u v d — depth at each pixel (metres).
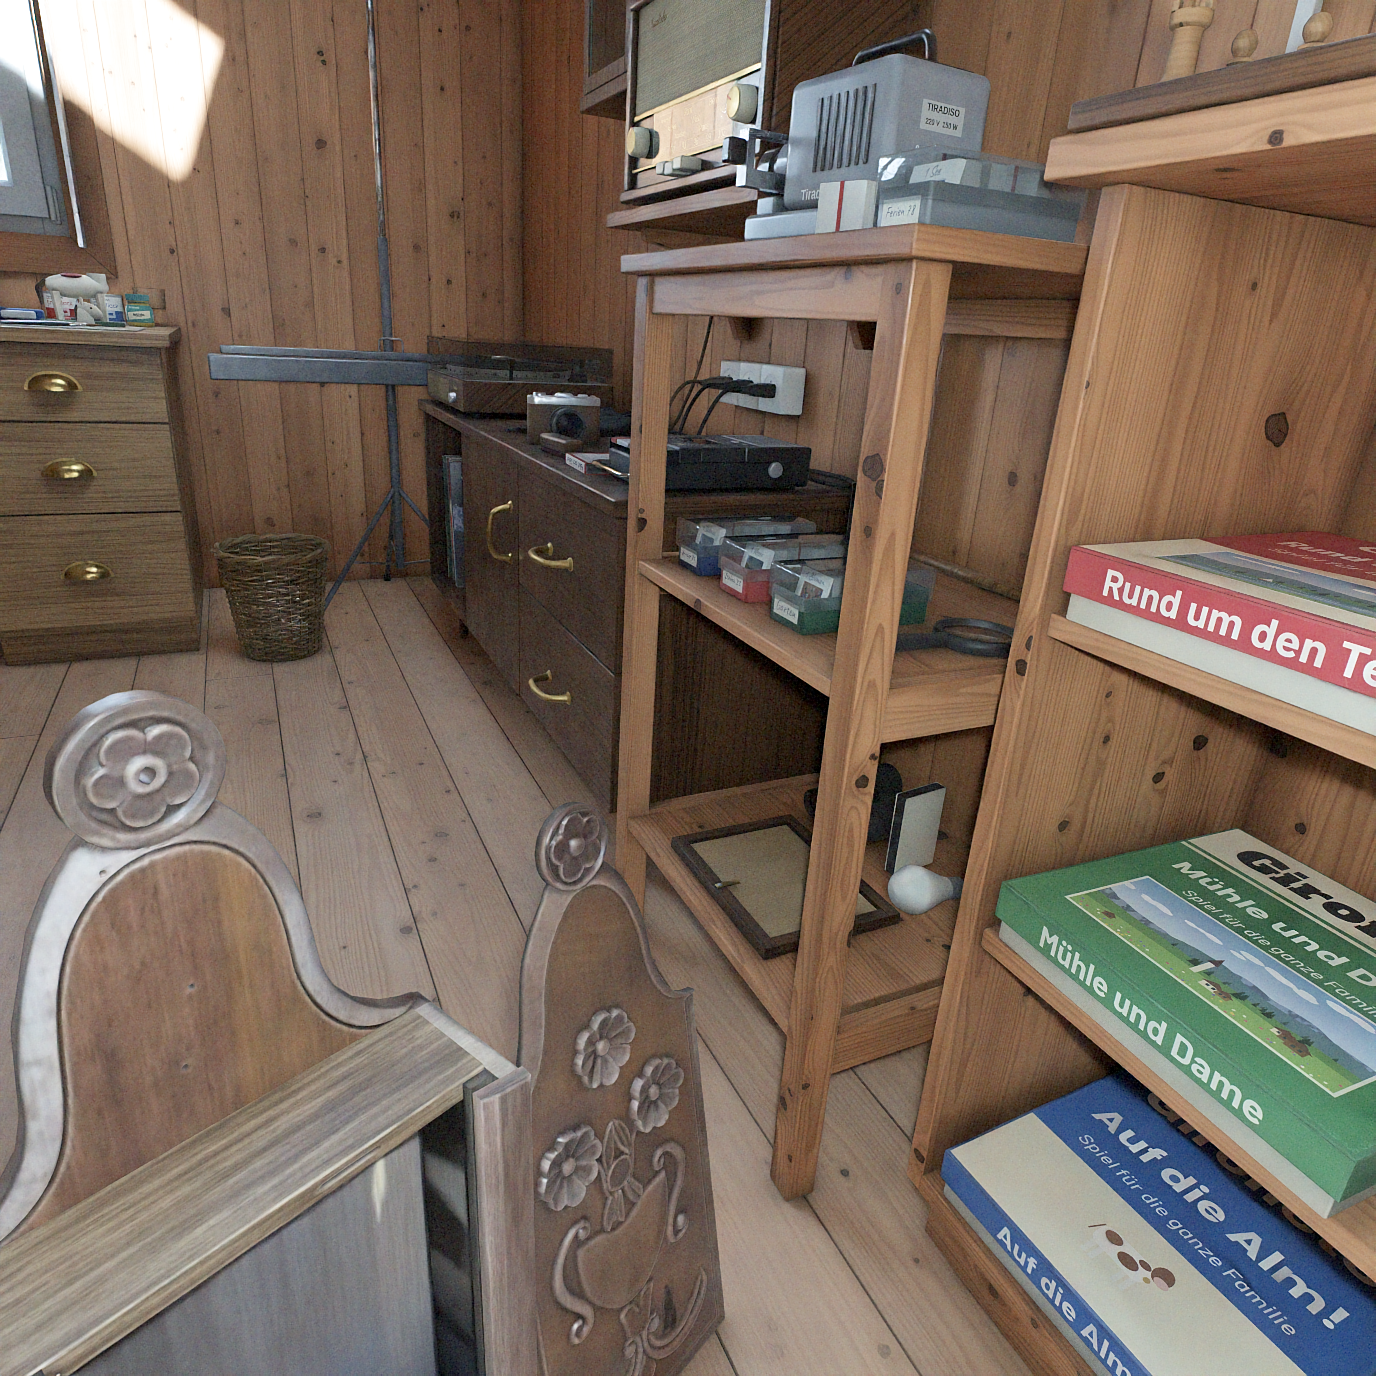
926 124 0.778
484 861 1.468
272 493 2.744
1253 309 0.636
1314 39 0.489
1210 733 0.796
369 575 2.952
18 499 1.961
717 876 1.084
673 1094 0.708
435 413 2.105
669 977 1.233
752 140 0.866
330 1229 0.518
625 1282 0.684
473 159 2.663
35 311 2.179
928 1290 0.847
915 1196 0.939
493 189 2.714
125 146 2.318
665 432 1.063
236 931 0.428
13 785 1.606
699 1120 0.750
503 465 1.651
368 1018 0.503
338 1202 0.518
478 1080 0.478
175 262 2.446
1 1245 0.380
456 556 2.308
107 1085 0.398
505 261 2.798
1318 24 0.484
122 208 2.358
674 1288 0.741
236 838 0.418
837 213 0.770
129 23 2.240
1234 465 0.685
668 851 1.159
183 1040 0.421
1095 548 0.618
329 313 2.643
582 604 1.329
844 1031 0.877
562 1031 0.613
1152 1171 0.803
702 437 1.316
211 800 0.404
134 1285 0.366
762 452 1.245
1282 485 0.718
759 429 1.640
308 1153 0.429
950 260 0.607
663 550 1.204
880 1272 0.860
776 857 1.138
